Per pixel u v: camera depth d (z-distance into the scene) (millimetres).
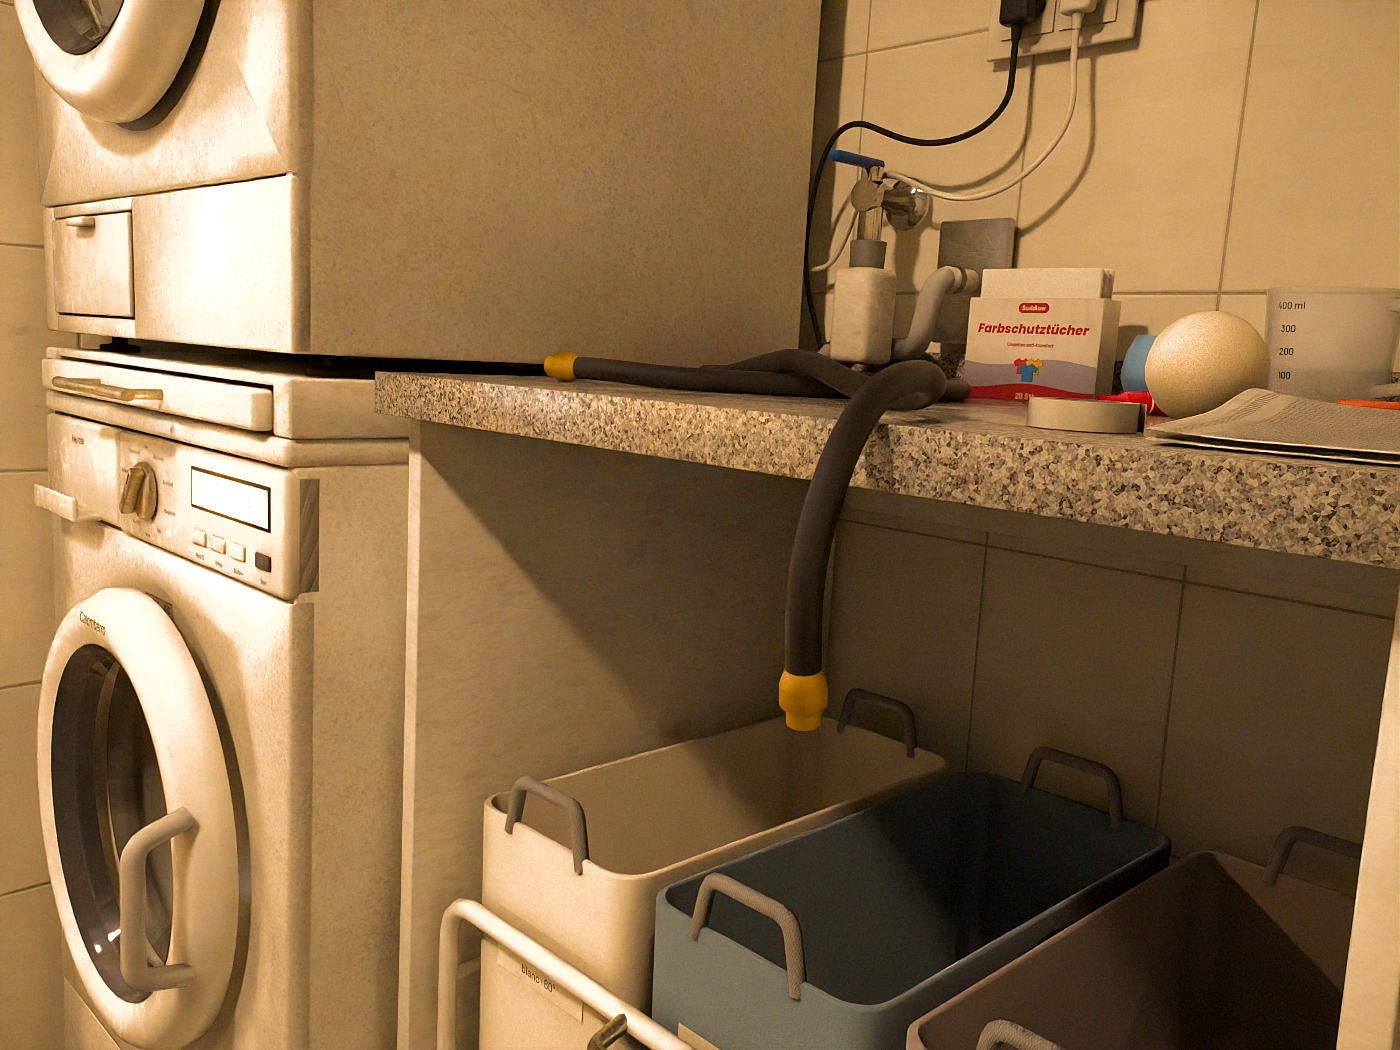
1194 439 501
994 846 1081
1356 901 446
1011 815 1066
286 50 842
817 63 1285
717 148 1144
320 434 899
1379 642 924
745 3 1142
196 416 972
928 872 1053
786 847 903
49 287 1275
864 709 1297
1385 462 439
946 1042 690
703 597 1157
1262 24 956
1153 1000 903
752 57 1159
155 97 989
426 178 930
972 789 1083
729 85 1143
